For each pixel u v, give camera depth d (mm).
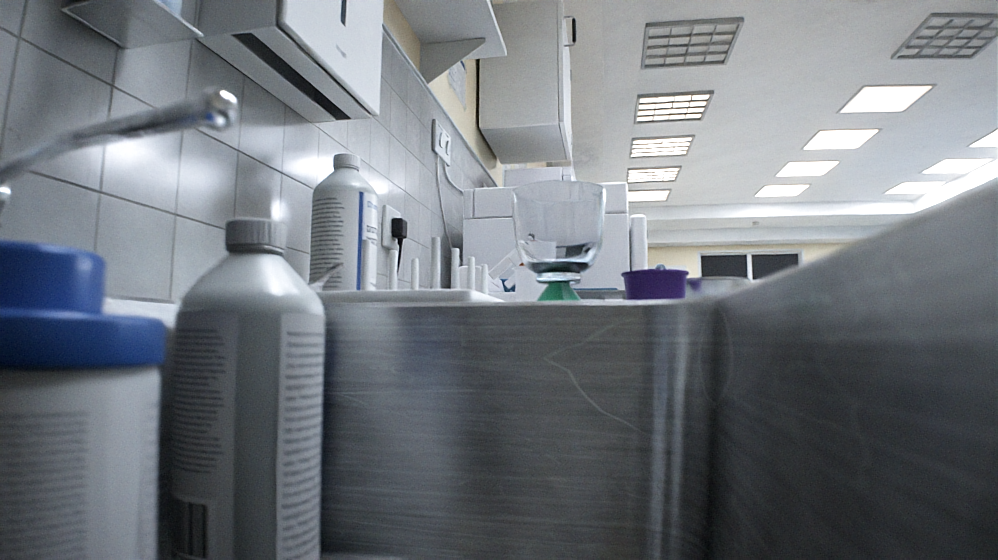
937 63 3936
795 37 3725
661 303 388
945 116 4911
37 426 167
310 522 339
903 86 4339
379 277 1138
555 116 2013
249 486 313
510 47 2072
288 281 347
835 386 156
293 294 341
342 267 691
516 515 386
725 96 4726
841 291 156
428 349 417
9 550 157
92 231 483
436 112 1554
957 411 97
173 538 317
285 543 320
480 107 2069
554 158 2409
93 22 462
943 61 3897
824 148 5923
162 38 498
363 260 561
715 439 323
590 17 2855
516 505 387
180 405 321
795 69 4190
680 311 378
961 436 94
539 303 409
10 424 162
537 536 381
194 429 313
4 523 157
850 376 146
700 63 4115
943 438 100
